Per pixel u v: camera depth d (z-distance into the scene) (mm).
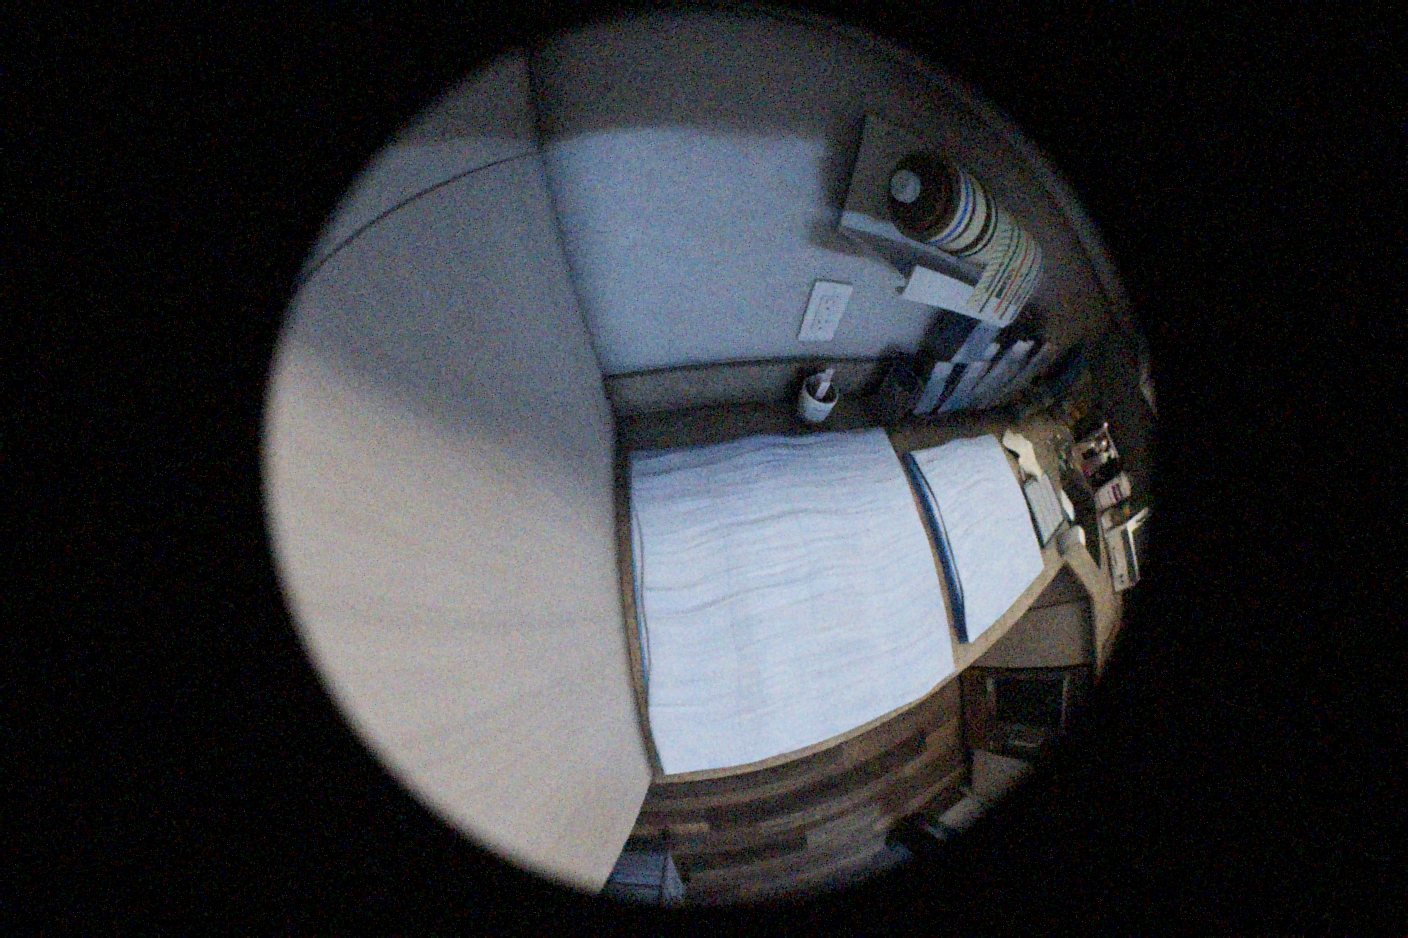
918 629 325
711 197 229
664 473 444
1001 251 137
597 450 360
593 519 303
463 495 102
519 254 150
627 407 496
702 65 94
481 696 70
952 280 184
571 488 251
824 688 293
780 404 537
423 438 78
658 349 418
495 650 94
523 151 110
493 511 125
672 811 617
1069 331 383
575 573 223
